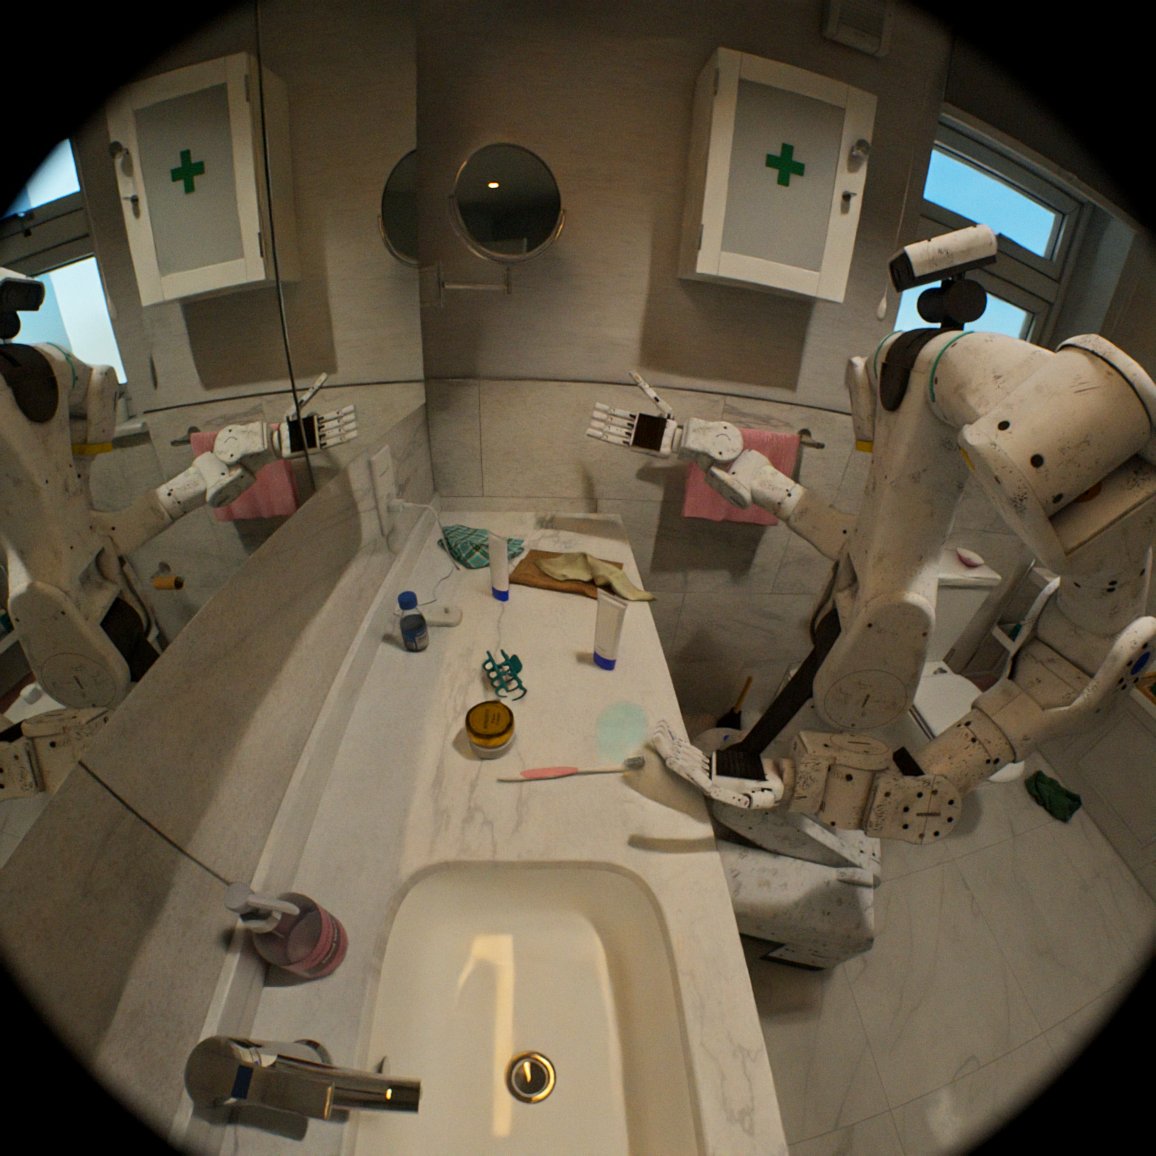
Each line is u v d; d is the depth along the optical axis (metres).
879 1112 0.582
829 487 1.138
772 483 0.754
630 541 1.217
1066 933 0.822
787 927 0.750
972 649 1.628
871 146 0.625
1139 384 0.164
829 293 0.720
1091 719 0.297
